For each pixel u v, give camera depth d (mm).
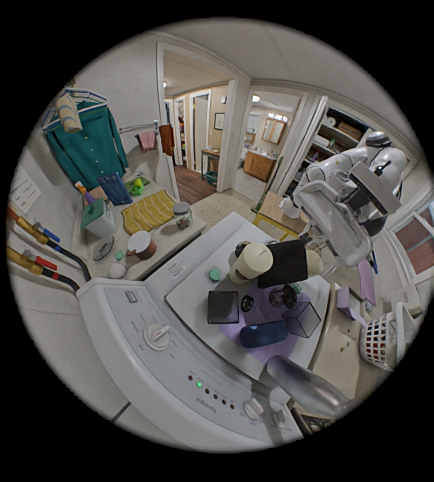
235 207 2032
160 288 296
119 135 439
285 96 925
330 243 160
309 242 172
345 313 264
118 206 511
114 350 79
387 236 433
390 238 392
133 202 545
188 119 1809
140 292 244
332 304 304
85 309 97
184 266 355
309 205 174
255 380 157
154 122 599
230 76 577
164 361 118
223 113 1327
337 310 285
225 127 1216
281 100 1125
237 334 230
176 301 265
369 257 102
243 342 200
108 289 154
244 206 2094
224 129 1248
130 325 135
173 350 158
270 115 1839
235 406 78
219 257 372
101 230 336
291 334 229
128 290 209
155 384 68
